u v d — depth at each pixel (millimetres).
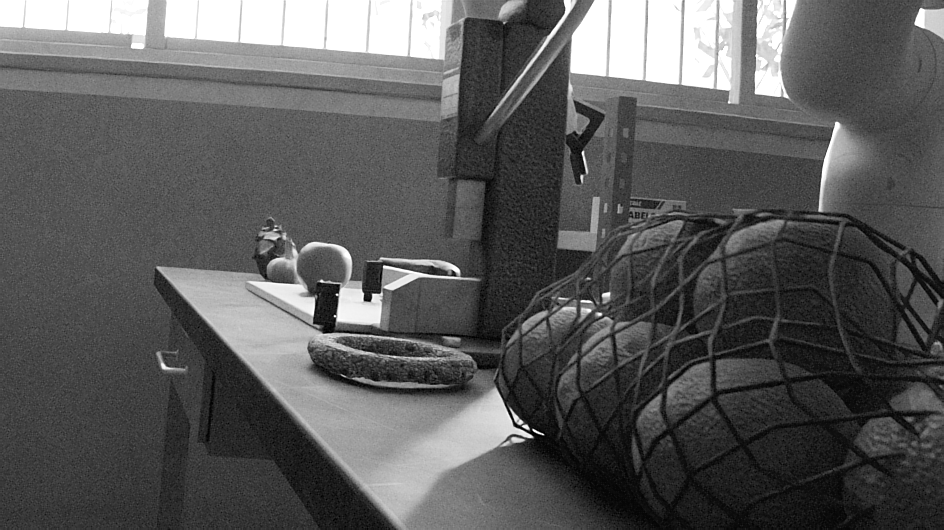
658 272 294
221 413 938
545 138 654
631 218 1486
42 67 1946
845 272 228
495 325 661
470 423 408
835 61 513
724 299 244
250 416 515
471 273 691
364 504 291
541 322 361
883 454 174
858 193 543
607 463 290
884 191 526
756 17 1960
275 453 438
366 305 893
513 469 328
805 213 255
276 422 443
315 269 977
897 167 523
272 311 873
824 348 201
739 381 222
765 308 243
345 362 508
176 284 1123
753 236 256
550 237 656
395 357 496
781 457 202
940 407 166
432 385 507
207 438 976
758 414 210
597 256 346
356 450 349
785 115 1950
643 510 277
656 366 255
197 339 808
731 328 232
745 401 215
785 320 219
